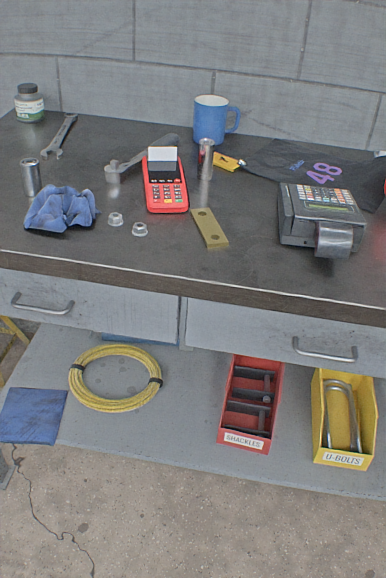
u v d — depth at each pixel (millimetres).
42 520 1309
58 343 1524
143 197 941
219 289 756
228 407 1352
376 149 1217
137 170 1028
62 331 1565
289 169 1079
